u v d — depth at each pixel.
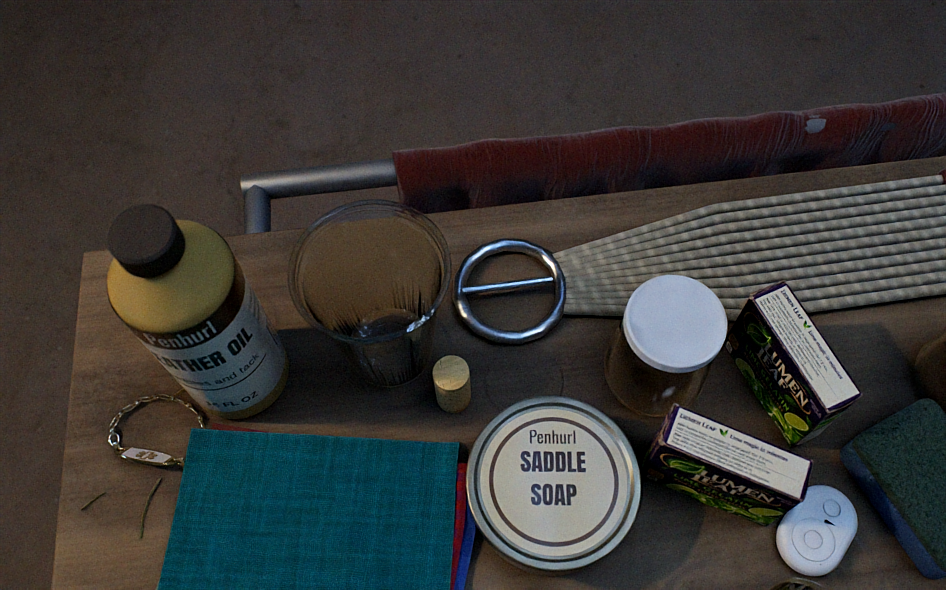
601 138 0.753
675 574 0.528
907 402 0.578
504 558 0.526
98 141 1.687
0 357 1.481
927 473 0.524
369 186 0.753
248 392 0.535
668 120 1.709
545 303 0.611
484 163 0.748
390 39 1.804
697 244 0.621
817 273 0.612
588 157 0.755
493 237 0.636
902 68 1.768
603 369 0.589
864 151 0.800
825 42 1.800
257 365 0.521
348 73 1.763
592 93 1.739
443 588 0.518
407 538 0.531
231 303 0.459
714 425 0.495
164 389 0.582
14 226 1.599
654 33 1.811
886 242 0.624
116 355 0.594
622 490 0.512
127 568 0.530
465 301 0.601
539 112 1.718
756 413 0.574
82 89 1.745
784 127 0.762
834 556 0.521
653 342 0.505
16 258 1.569
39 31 1.815
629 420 0.572
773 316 0.527
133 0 1.854
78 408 0.576
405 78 1.757
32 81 1.754
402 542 0.530
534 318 0.606
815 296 0.604
